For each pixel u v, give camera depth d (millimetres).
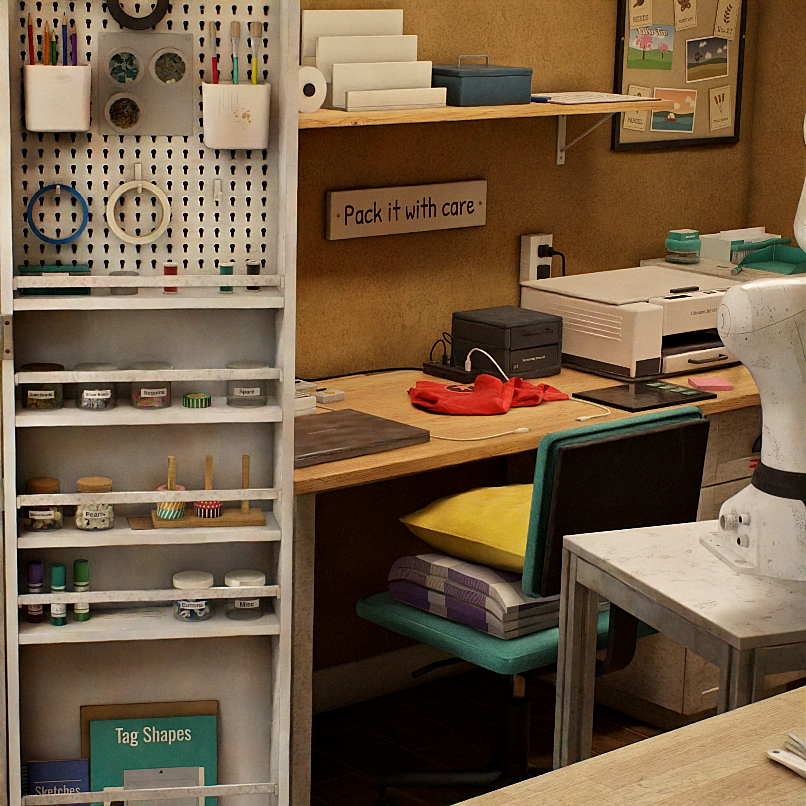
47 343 3321
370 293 4423
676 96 4924
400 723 4485
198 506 3358
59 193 3213
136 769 3474
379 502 4551
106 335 3336
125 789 3473
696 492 3716
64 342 3325
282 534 3345
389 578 3826
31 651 3428
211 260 3320
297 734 3690
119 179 3265
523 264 4692
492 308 4492
